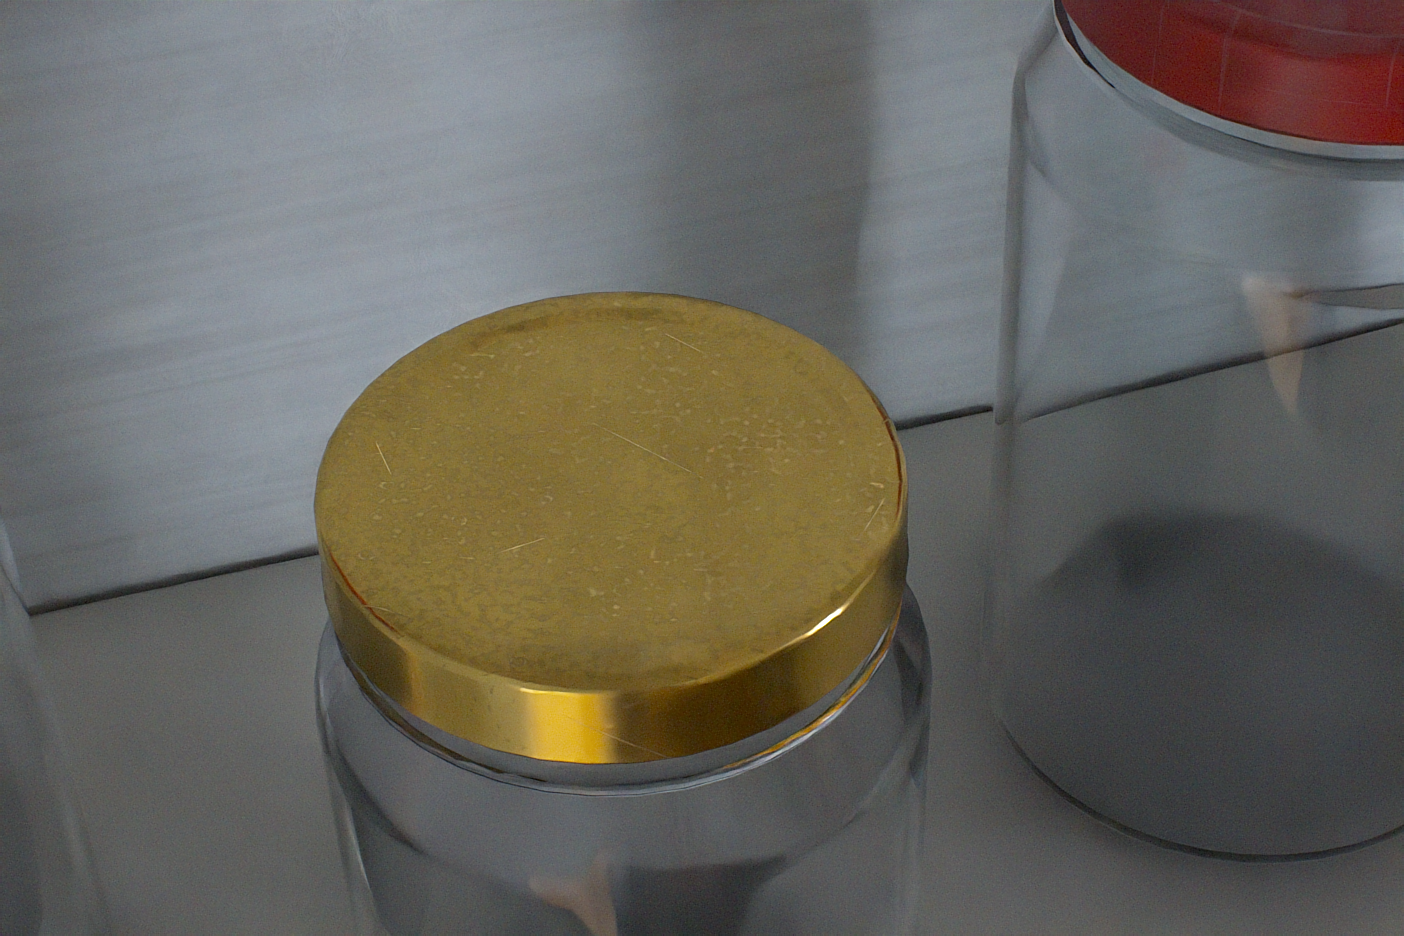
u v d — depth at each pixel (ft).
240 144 1.604
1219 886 1.600
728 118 1.690
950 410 1.904
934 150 1.751
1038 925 1.584
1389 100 1.253
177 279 1.653
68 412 1.695
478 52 1.609
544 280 1.732
